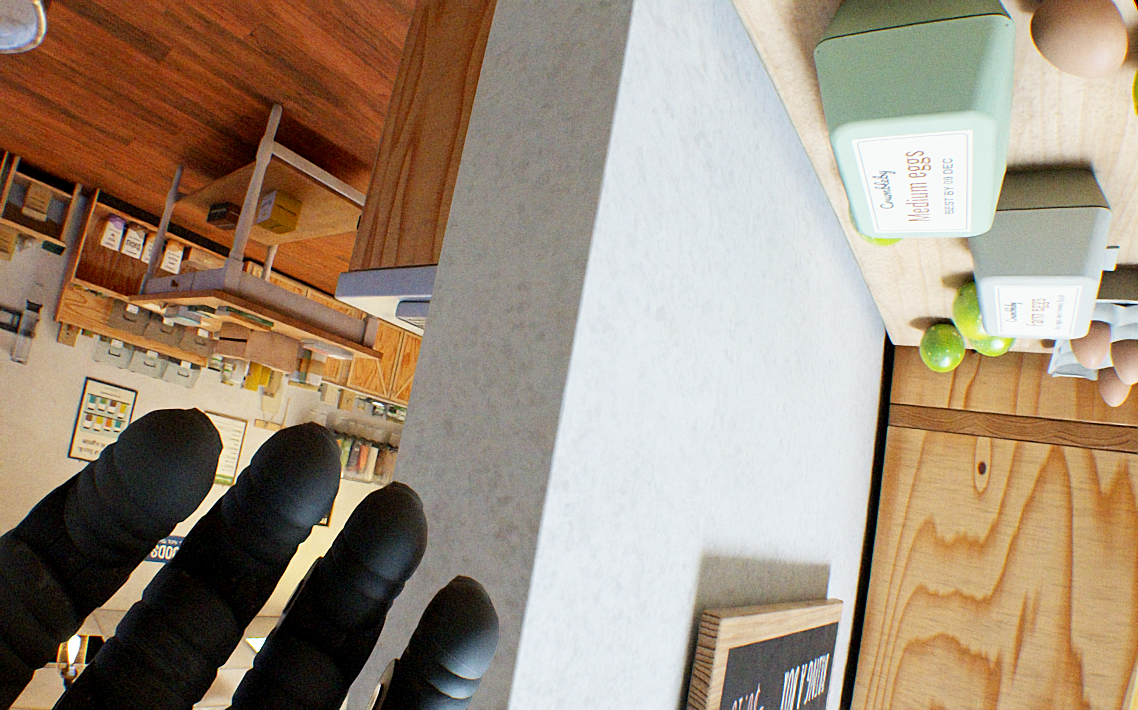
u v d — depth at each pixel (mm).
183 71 2312
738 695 407
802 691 547
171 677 73
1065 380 700
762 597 495
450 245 353
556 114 317
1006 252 399
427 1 983
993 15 256
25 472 4353
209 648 78
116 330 4655
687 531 374
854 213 383
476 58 839
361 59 1995
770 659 458
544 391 278
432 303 351
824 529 647
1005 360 755
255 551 82
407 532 94
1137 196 373
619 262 298
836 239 624
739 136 408
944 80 271
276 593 6151
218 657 79
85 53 2297
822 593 662
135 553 66
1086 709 597
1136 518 609
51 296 4462
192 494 67
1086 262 362
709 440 392
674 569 363
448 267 349
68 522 62
